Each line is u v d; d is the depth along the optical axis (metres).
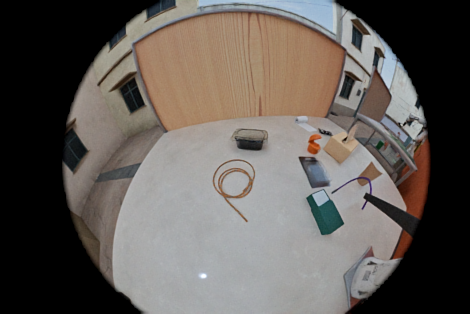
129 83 1.285
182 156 0.420
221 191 0.282
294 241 0.183
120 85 1.050
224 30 0.236
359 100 2.836
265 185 0.305
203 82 0.469
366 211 0.179
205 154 0.422
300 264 0.139
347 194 0.246
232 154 0.415
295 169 0.346
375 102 0.640
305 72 0.475
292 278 0.116
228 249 0.180
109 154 1.677
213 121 0.698
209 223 0.225
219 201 0.271
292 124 0.630
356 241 0.127
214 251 0.175
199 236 0.198
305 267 0.130
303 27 0.194
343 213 0.205
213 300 0.078
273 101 0.652
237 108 0.657
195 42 0.258
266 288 0.106
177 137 0.562
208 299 0.078
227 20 0.182
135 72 1.088
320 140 0.489
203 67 0.396
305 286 0.091
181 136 0.566
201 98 0.546
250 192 0.290
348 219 0.186
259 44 0.330
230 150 0.435
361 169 0.317
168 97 0.467
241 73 0.472
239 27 0.231
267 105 0.673
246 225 0.222
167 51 0.238
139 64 0.204
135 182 0.305
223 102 0.603
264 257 0.164
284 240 0.189
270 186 0.301
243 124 0.629
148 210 0.228
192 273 0.125
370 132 2.565
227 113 0.672
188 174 0.343
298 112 0.749
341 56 0.293
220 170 0.354
